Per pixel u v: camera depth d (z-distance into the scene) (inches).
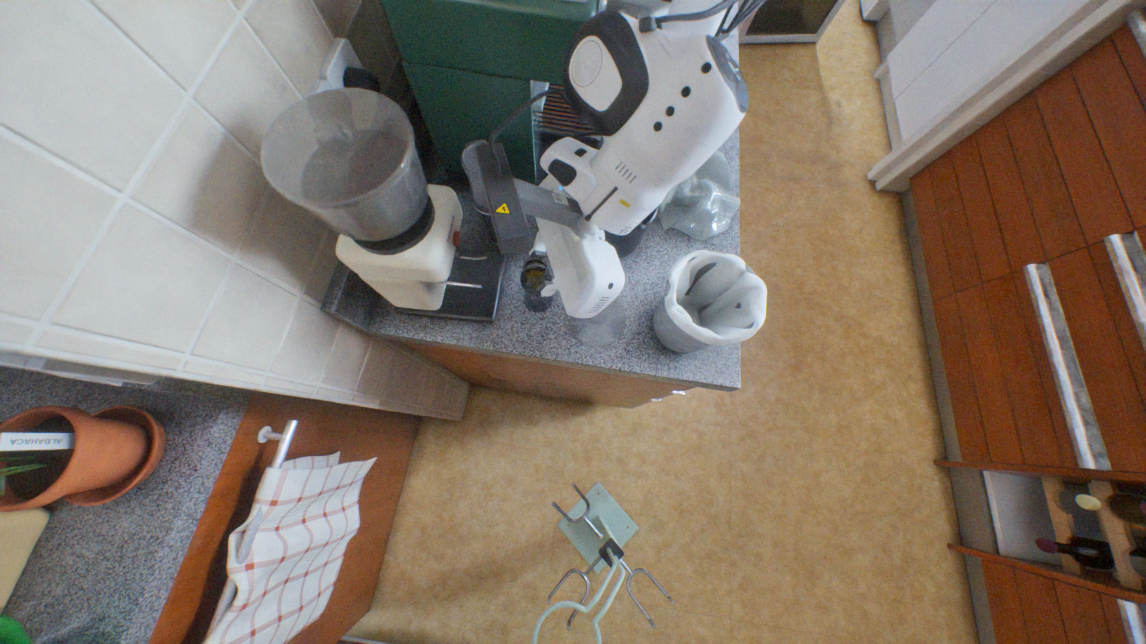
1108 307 38.66
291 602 27.05
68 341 9.96
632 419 54.62
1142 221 37.17
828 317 60.64
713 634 46.43
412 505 50.24
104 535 19.40
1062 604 38.66
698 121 12.31
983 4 56.61
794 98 76.10
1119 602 34.47
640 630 46.37
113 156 10.31
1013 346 46.29
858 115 75.04
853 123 74.31
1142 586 36.15
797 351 58.63
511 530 49.57
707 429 54.43
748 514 50.92
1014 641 41.97
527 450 52.87
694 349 21.62
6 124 8.36
